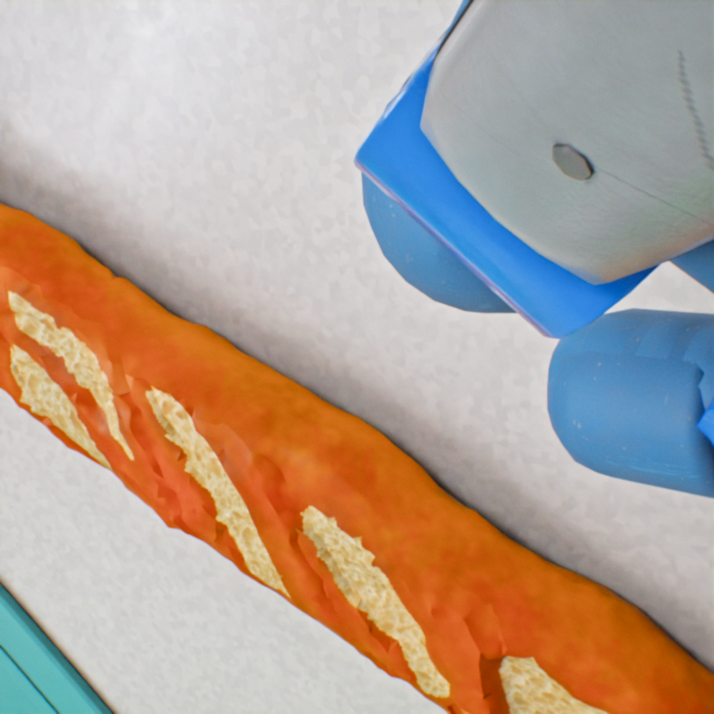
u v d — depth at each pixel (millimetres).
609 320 127
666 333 120
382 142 64
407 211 70
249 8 191
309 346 217
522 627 193
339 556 203
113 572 280
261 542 209
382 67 183
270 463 202
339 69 187
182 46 201
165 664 286
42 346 218
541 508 206
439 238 69
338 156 194
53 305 215
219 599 264
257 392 207
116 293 219
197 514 215
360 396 216
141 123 213
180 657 281
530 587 197
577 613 195
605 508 199
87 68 214
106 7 206
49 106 223
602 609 196
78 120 221
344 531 199
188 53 201
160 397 208
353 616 205
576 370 125
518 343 193
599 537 202
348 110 190
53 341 217
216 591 263
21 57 221
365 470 200
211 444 204
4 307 219
